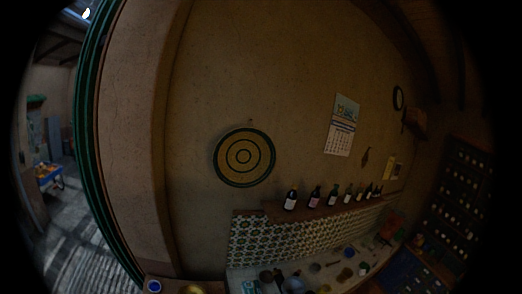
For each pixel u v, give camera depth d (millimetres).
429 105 1005
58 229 694
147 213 514
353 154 887
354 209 802
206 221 771
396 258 1061
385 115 876
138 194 478
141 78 355
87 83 273
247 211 789
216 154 617
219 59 527
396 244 1177
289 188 828
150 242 565
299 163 788
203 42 482
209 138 632
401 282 785
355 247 1262
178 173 646
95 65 274
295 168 792
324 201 865
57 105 1745
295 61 600
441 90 633
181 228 750
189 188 684
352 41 611
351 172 941
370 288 1161
